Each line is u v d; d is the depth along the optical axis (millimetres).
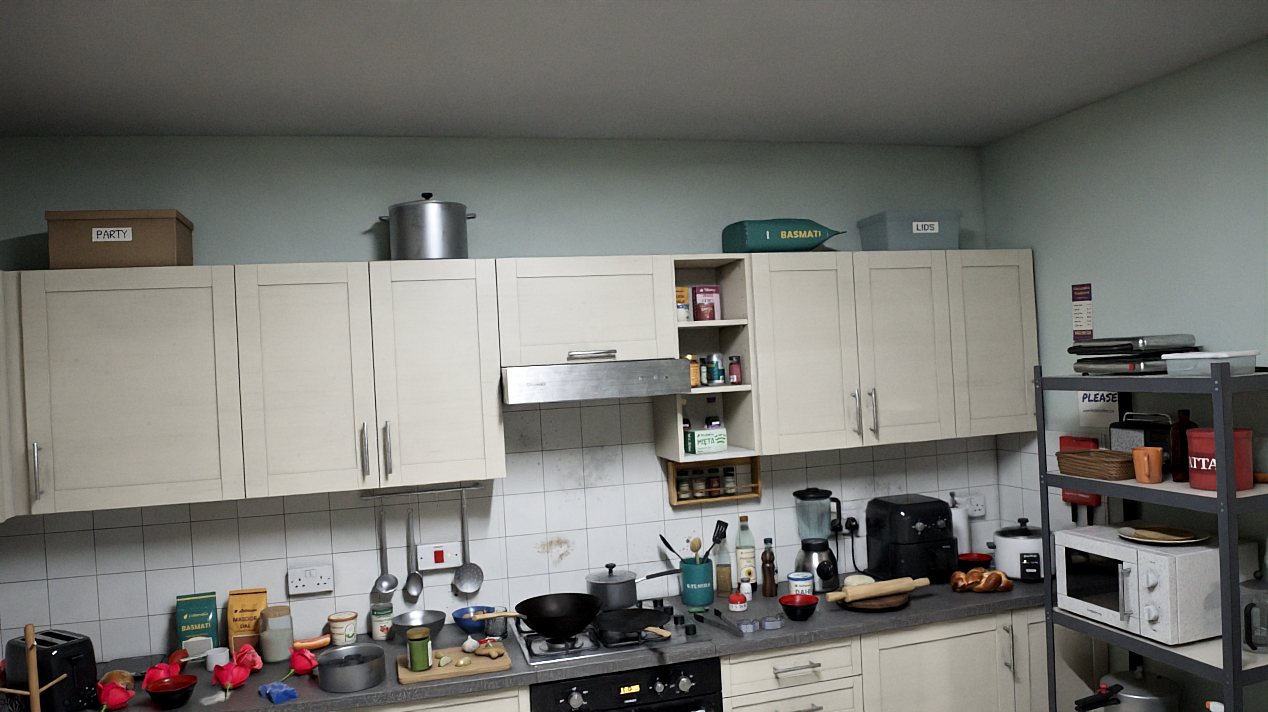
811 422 3176
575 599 2919
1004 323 3407
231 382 2659
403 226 2866
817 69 2627
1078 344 2857
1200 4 2208
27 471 2519
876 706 2908
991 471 3734
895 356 3274
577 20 2156
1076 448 3242
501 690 2581
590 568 3261
